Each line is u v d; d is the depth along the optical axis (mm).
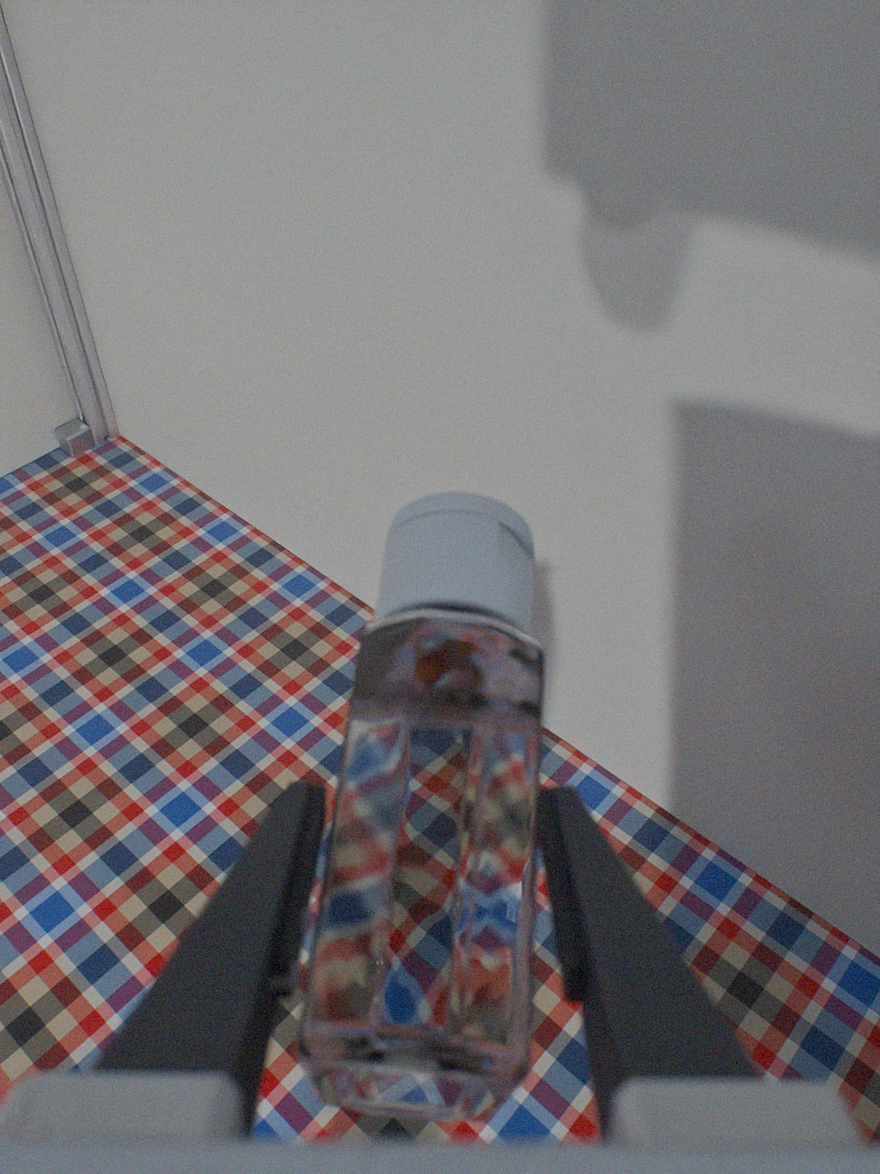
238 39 420
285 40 402
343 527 584
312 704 561
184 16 436
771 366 330
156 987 86
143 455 720
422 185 394
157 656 585
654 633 444
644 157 321
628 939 94
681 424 370
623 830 506
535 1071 423
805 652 389
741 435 354
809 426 333
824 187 287
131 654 586
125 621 605
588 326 375
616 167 330
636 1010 84
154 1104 71
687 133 306
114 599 618
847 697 387
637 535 418
